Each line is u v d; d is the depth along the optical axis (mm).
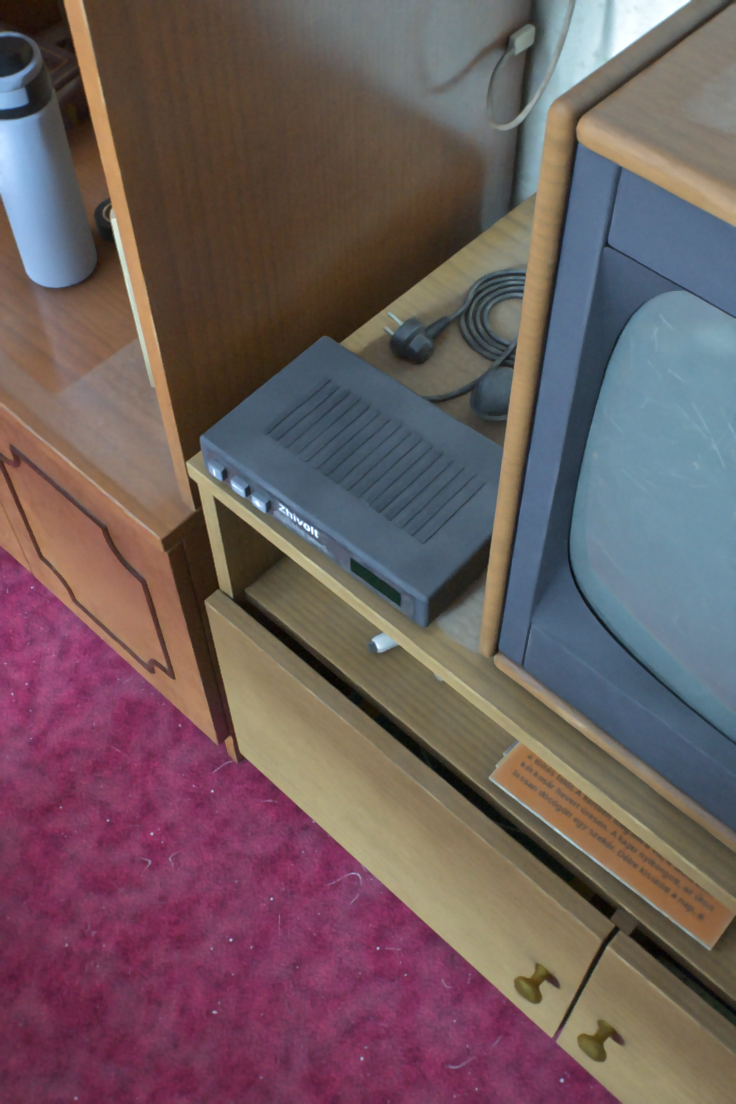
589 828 927
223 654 1125
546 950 992
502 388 917
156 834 1399
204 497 951
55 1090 1244
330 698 1005
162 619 1199
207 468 906
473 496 845
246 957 1318
